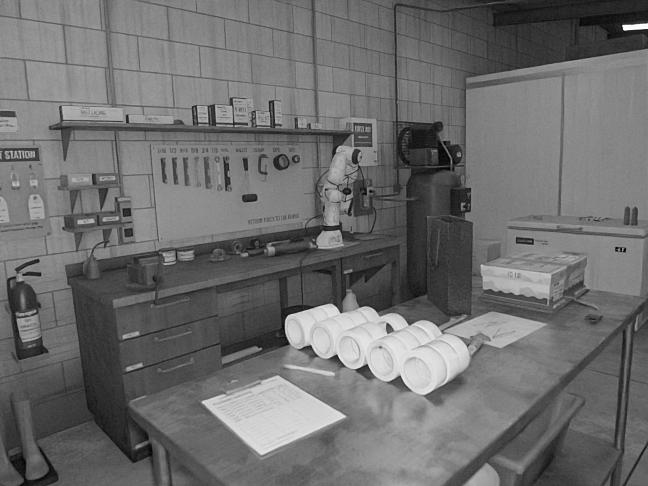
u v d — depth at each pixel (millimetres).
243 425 1011
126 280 2454
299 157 3605
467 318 1670
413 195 4262
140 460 2350
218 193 3199
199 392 1181
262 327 3581
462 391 1138
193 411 1087
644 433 2402
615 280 3767
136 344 2228
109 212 2701
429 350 1131
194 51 2999
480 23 5414
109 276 2564
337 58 3879
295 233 3700
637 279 3651
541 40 6622
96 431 2628
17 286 2333
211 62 3089
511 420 999
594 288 3891
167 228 2966
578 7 4935
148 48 2792
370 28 4124
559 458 1877
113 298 2105
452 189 4136
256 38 3315
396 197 4588
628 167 4219
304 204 3768
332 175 3191
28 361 2348
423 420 1015
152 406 1116
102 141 2659
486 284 1856
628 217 3815
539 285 1704
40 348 2407
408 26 4492
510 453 1916
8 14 2284
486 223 5306
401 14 4404
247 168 3281
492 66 5691
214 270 2627
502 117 5007
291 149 3608
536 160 4810
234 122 3085
